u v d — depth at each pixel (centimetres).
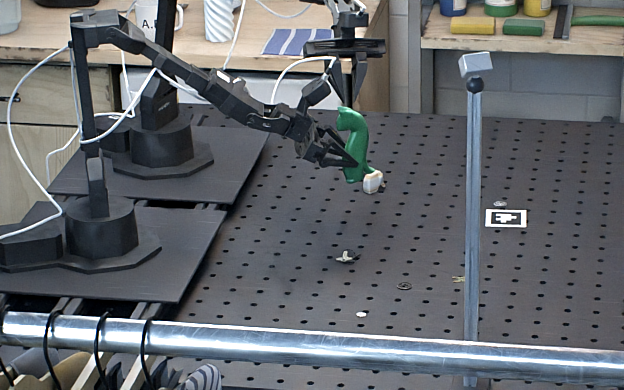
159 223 333.6
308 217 346.1
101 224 315.4
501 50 432.8
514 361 153.6
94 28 300.9
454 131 385.7
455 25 434.6
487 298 314.0
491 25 433.7
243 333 157.6
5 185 440.5
